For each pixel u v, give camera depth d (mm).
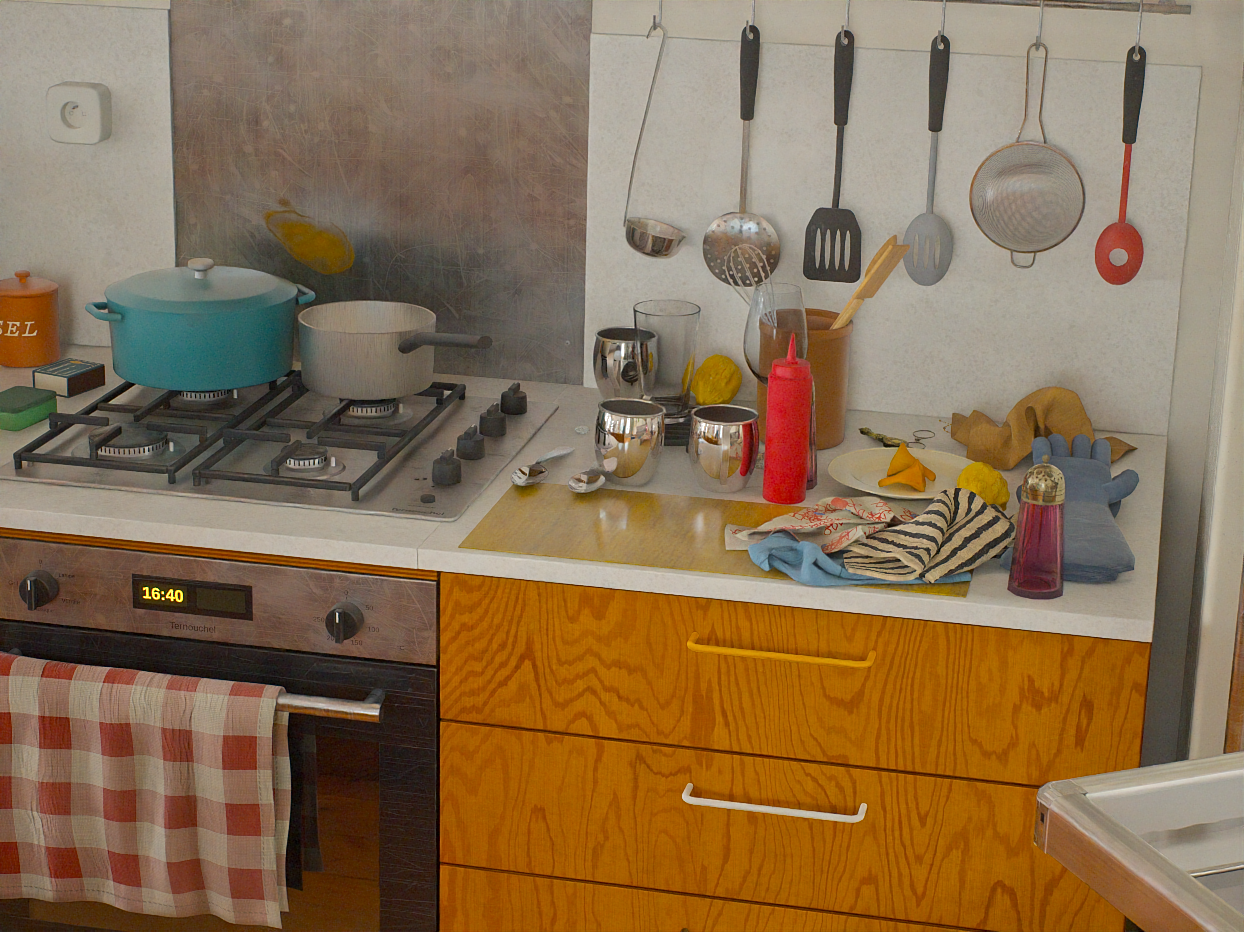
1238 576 2713
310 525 2956
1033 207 3336
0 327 3560
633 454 3088
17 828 3044
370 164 3528
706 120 3398
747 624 2837
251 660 2989
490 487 3108
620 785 2930
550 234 3500
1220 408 2767
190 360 3288
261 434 3140
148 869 3017
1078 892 2843
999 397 3420
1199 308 3340
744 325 3470
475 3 3429
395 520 2981
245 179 3575
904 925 2902
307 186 3558
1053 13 3271
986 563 2886
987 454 3246
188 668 3011
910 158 3353
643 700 2892
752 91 3321
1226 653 2741
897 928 2905
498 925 3019
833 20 3336
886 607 2785
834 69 3292
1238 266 2625
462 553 2878
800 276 3432
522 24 3423
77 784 3006
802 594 2802
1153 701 3511
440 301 3564
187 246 3624
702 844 2929
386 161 3522
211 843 2988
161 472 3069
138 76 3558
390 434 3237
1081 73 3272
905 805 2859
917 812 2858
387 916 3049
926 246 3382
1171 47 3251
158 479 3087
